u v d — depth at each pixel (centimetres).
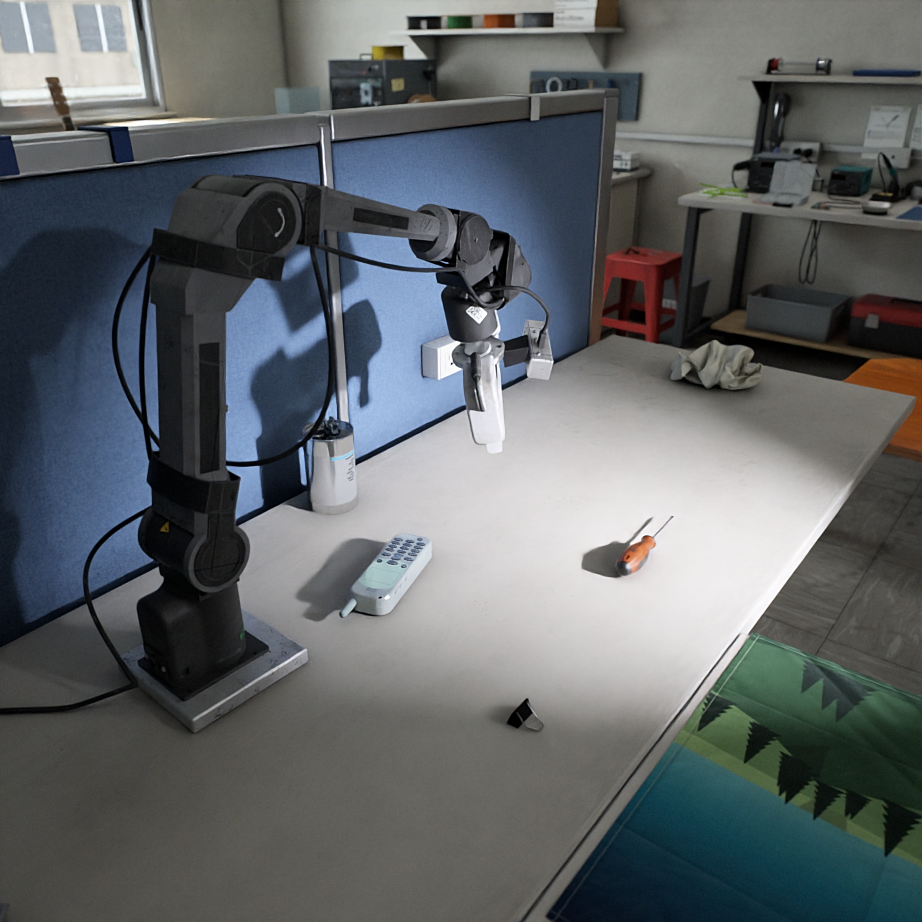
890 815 65.1
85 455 89.0
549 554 98.9
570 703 76.5
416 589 92.7
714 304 407.8
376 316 119.3
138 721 74.7
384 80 410.2
